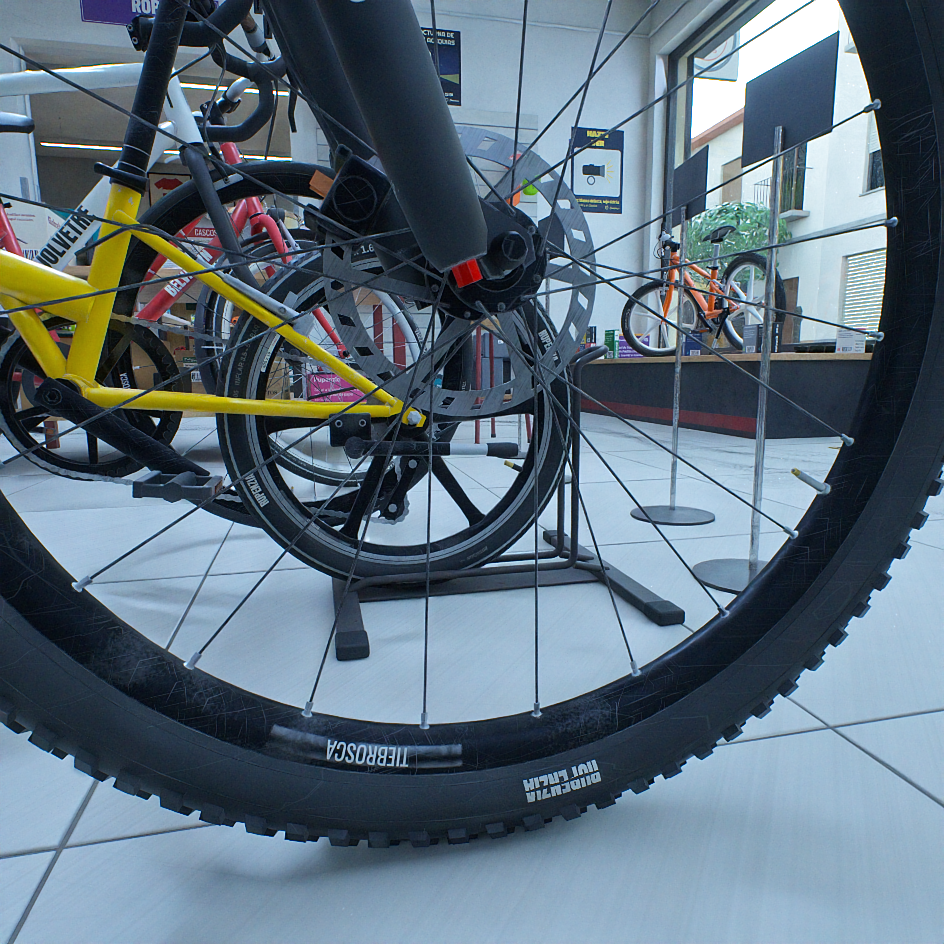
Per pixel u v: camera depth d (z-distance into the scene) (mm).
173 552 1136
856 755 529
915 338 448
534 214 4827
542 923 371
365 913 379
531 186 4656
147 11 4089
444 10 4468
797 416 2817
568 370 927
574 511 937
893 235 446
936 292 445
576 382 908
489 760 424
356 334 414
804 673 671
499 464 2143
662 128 4868
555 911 379
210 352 1540
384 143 292
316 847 432
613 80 4830
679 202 1314
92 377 798
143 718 365
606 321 5101
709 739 449
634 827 448
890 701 614
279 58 1313
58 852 432
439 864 416
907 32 410
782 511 1414
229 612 856
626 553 1108
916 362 450
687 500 1541
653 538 1200
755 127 917
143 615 846
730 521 1327
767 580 461
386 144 292
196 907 384
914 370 451
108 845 435
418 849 429
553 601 883
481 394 438
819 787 489
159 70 764
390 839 411
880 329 459
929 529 1250
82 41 4037
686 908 381
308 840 410
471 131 410
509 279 352
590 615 832
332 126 408
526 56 4661
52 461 848
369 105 288
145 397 782
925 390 450
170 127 1104
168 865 417
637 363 3776
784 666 452
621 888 396
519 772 426
